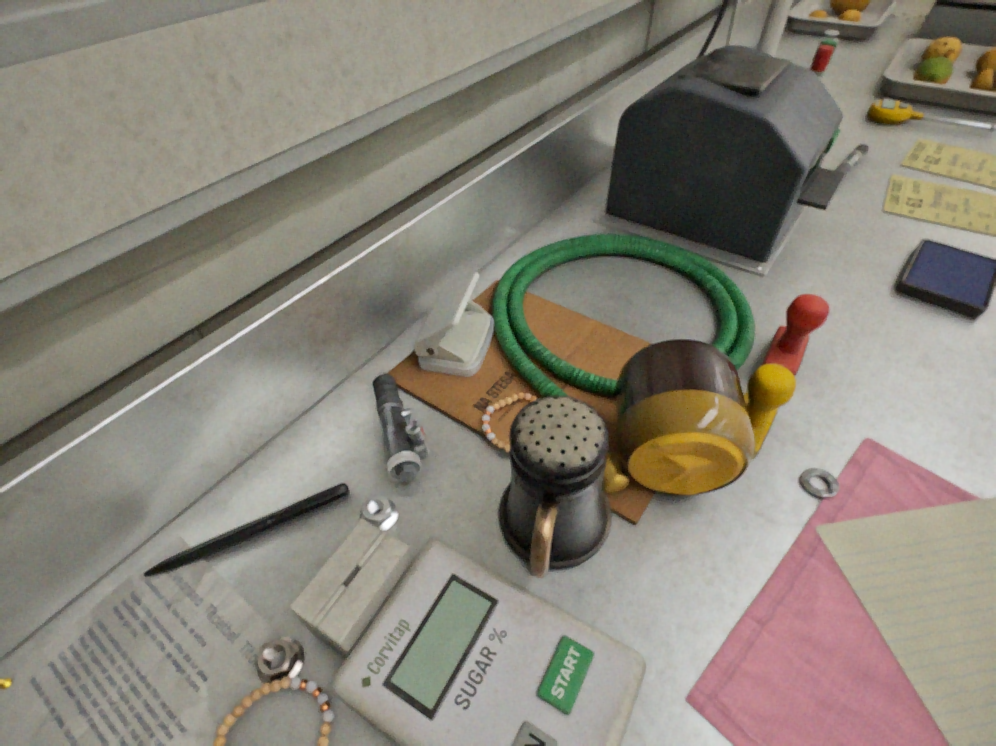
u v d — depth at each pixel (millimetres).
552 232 594
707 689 279
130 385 309
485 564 330
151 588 326
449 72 385
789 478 366
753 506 352
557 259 538
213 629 308
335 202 395
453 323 395
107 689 288
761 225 511
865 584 313
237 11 253
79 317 286
